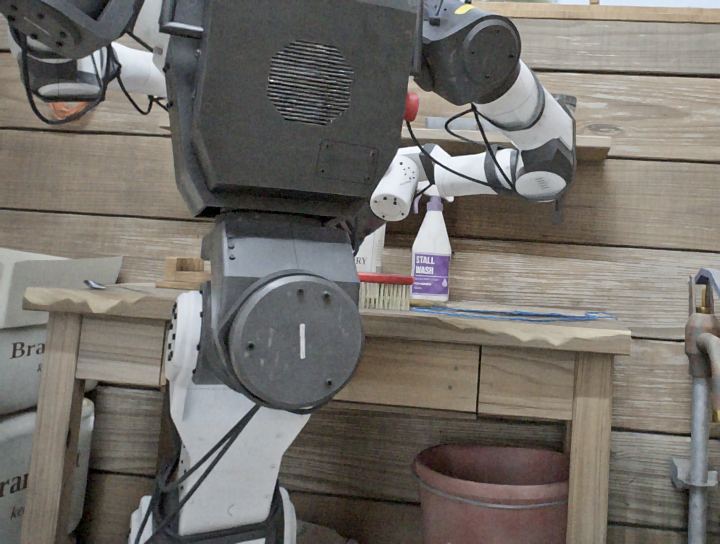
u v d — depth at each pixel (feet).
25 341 4.725
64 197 5.978
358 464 5.495
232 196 2.510
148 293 4.211
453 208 5.645
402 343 4.005
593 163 5.577
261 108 2.322
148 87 3.796
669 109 5.564
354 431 5.526
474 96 3.076
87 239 5.915
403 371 3.987
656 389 5.345
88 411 5.351
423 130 5.084
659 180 5.512
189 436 2.776
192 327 2.487
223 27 2.252
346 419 5.542
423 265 5.126
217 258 2.360
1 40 6.200
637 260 5.459
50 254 5.932
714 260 5.403
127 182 5.938
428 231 5.169
